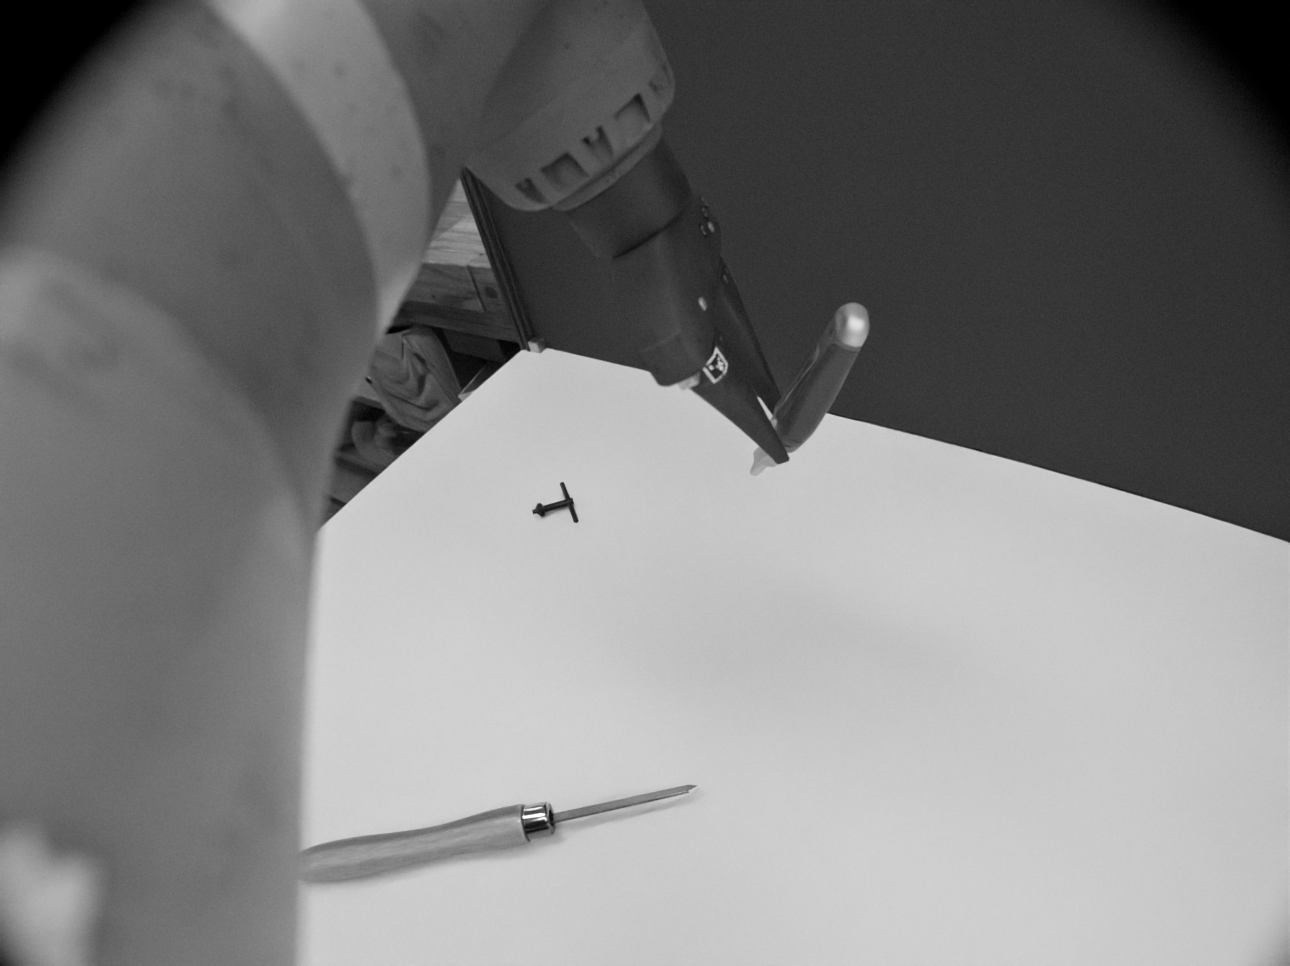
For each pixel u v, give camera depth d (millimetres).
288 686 80
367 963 499
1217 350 521
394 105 125
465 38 145
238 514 74
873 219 617
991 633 595
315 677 692
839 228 642
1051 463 699
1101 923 433
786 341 779
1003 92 478
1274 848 434
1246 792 465
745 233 703
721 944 473
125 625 53
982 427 717
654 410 884
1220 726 501
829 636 621
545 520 785
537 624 688
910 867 484
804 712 578
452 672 667
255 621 73
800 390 379
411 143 134
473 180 834
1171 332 534
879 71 516
